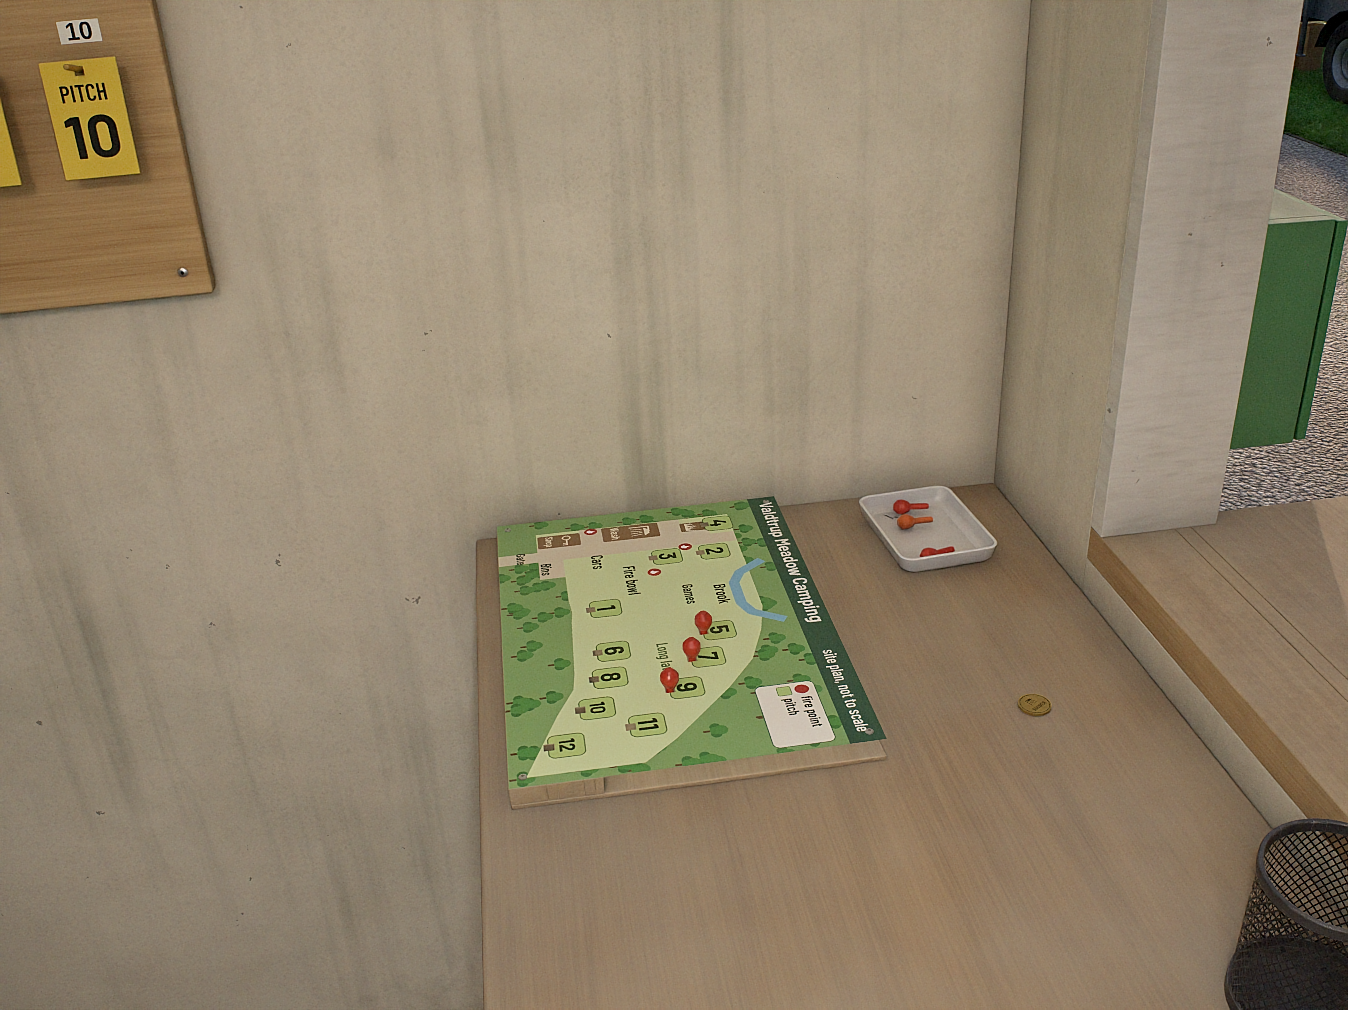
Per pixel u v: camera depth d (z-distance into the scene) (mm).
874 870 763
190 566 1120
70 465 1059
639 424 1122
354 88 953
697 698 894
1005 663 945
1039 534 1109
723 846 787
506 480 1128
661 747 847
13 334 1000
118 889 1279
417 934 1368
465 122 978
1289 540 969
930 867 763
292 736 1222
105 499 1078
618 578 1043
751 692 897
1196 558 952
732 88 997
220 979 1358
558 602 1014
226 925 1323
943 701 907
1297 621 871
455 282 1037
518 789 817
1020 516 1144
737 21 973
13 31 881
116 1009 1357
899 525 1120
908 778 836
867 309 1103
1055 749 854
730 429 1138
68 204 943
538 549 1091
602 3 952
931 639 977
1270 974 619
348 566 1144
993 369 1150
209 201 976
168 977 1346
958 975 689
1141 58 837
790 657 933
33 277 964
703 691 901
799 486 1176
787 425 1145
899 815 805
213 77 934
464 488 1125
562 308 1061
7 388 1019
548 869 776
